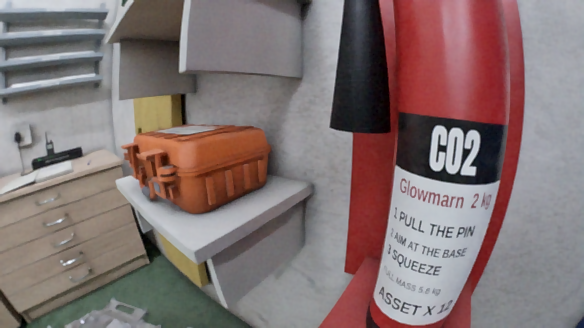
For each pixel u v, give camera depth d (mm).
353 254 401
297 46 348
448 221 144
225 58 234
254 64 275
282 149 433
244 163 336
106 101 1130
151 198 302
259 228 328
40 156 717
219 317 750
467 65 116
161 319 661
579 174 170
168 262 1041
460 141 130
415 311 172
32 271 374
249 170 349
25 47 477
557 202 197
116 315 424
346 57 187
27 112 596
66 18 647
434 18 119
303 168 418
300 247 442
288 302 549
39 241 434
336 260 429
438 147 140
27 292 326
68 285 526
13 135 513
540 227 218
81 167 697
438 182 144
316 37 345
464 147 129
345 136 363
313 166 406
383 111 191
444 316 175
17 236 340
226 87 476
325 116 373
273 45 299
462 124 127
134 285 803
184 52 189
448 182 140
